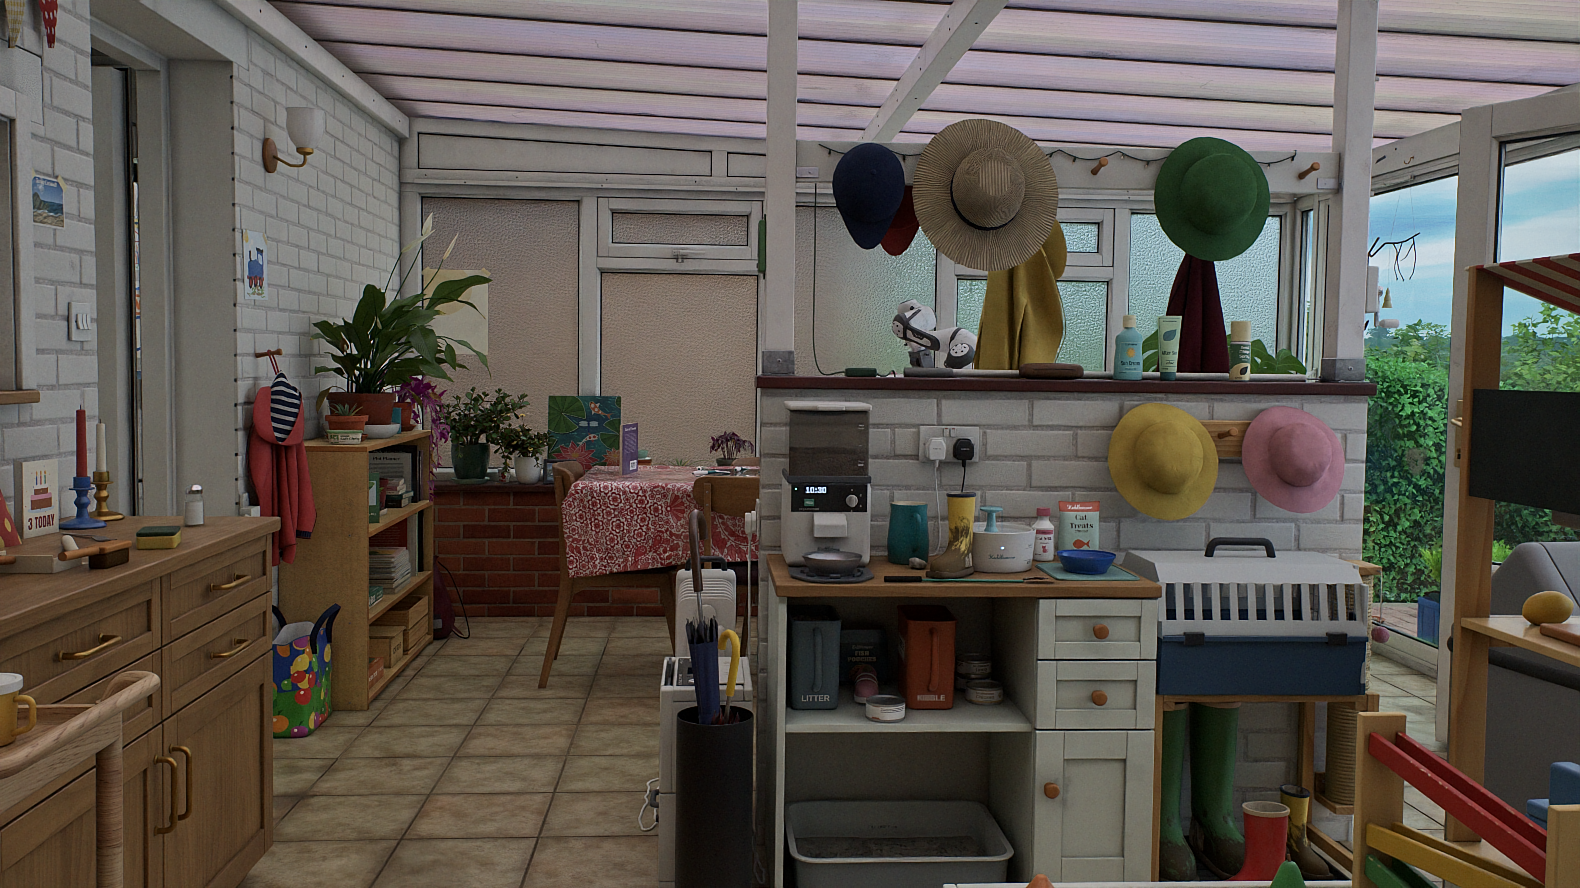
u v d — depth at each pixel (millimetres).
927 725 2771
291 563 4122
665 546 4538
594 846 3171
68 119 2893
